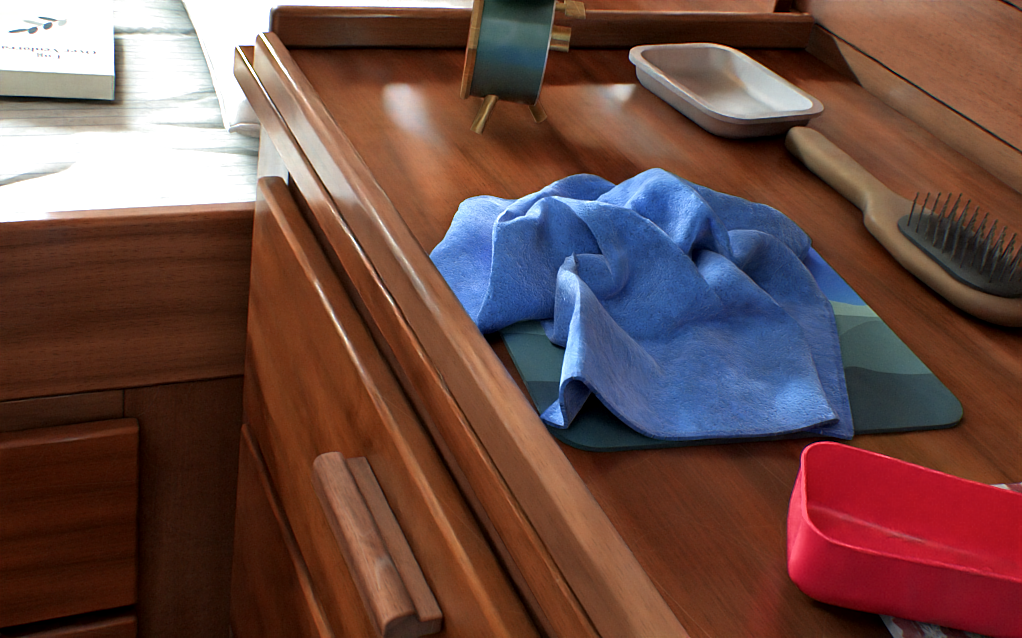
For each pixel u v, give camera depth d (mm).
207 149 1112
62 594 1073
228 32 1103
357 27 900
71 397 995
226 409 1063
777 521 528
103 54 1163
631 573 441
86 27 1210
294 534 878
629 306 629
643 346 619
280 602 903
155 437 1049
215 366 1030
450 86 881
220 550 1146
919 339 681
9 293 921
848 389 621
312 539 808
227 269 985
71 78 1121
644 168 815
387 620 584
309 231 809
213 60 1108
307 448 800
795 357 612
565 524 468
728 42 1040
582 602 461
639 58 927
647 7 1278
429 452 636
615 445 550
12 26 1182
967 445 600
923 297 723
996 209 851
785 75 1016
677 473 545
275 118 797
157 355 1001
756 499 538
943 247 722
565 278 595
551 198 642
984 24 907
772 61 1041
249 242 980
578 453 546
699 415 572
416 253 610
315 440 782
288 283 809
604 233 624
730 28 1033
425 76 889
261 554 946
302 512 825
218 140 1129
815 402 585
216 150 1113
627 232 631
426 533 612
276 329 848
